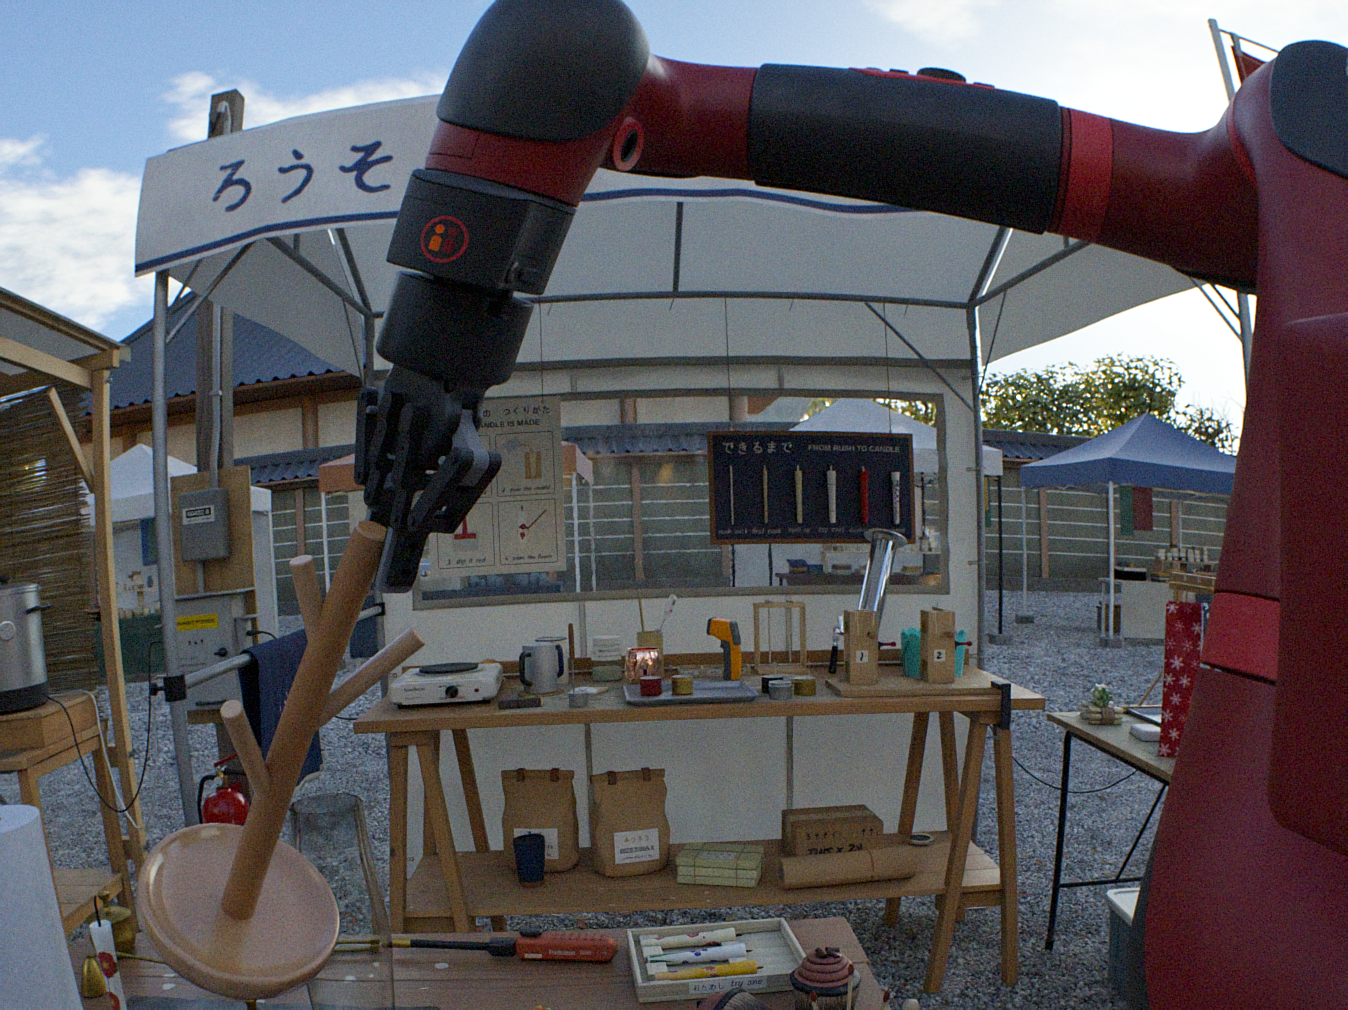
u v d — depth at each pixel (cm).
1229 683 33.3
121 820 447.0
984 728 236.9
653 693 245.2
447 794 304.6
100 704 826.4
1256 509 32.1
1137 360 4817.4
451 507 50.0
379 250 237.0
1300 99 27.0
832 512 280.5
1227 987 29.5
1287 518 24.7
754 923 106.0
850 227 233.6
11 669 248.2
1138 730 228.8
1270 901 29.2
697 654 285.9
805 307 270.8
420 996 94.8
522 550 284.5
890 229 234.6
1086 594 1727.8
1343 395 20.8
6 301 198.1
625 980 97.6
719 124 48.9
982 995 251.9
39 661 257.2
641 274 256.7
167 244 122.6
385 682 290.5
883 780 306.8
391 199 124.3
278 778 59.7
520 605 292.3
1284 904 28.5
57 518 271.7
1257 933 29.0
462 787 305.6
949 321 272.6
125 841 300.5
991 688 237.1
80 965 99.9
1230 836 32.0
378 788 490.5
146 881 63.2
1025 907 308.1
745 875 255.2
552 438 276.6
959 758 304.7
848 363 275.0
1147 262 165.6
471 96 37.9
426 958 103.6
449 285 44.3
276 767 59.3
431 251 39.7
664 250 246.9
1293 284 29.1
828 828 269.0
